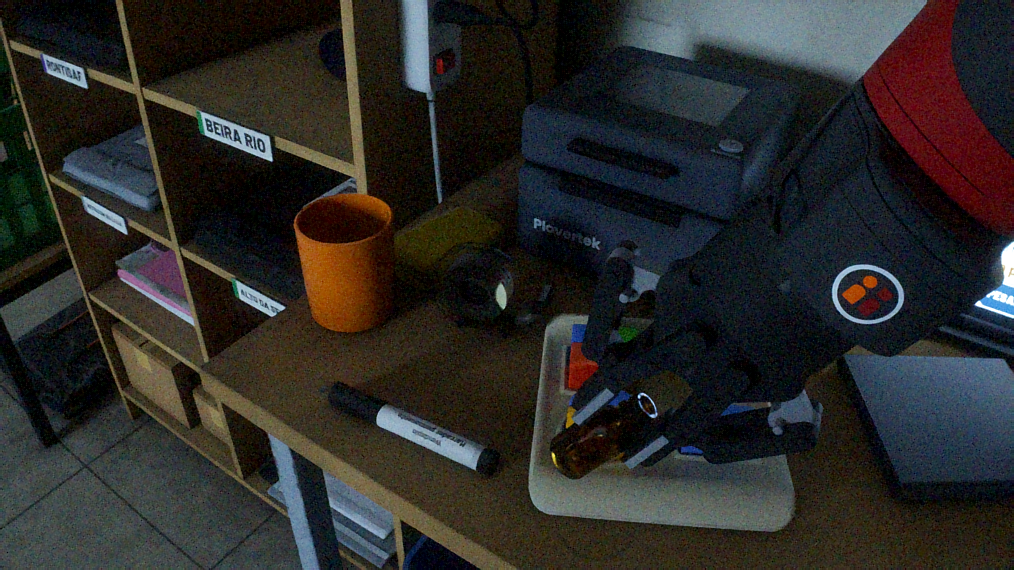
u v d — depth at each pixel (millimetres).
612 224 653
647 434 406
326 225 643
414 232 705
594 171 636
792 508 472
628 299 353
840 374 599
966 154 226
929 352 625
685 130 613
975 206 234
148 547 1322
